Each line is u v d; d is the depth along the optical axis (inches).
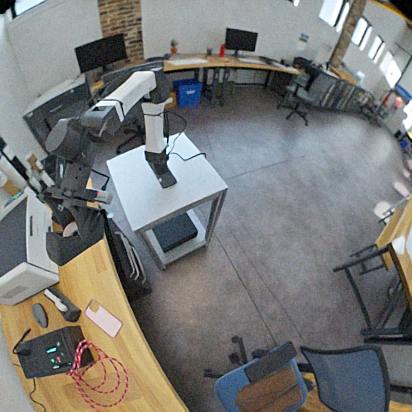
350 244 62.57
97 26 33.67
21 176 36.65
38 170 40.09
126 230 57.83
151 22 44.08
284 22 54.64
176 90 78.35
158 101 17.09
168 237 47.52
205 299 51.71
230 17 50.93
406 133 118.50
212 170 30.97
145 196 28.06
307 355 26.52
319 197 70.01
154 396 17.73
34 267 16.66
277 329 49.21
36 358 14.08
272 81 101.76
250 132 82.27
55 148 8.30
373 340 42.52
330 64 80.22
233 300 52.09
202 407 38.49
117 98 11.48
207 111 87.40
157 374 19.13
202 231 53.17
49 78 44.14
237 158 73.54
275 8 43.37
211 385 41.73
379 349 12.48
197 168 30.91
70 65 45.62
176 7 38.93
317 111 108.63
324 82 60.99
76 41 35.34
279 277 55.57
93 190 14.32
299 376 28.40
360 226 66.89
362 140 104.42
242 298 52.46
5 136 29.07
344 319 50.53
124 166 30.27
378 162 95.33
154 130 20.87
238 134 80.55
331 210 68.08
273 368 22.81
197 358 44.91
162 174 29.45
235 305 51.56
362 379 14.14
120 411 15.96
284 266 57.08
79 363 15.26
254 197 66.32
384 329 37.19
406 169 109.32
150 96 16.57
